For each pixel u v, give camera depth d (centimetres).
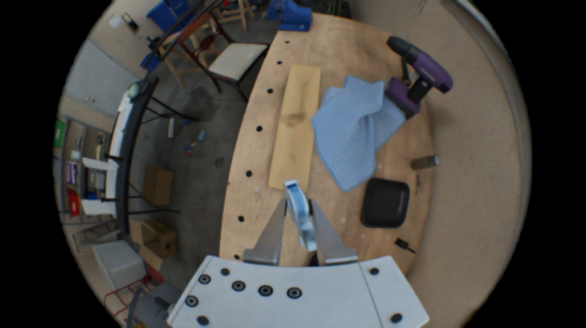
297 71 38.5
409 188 32.5
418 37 33.8
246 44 97.0
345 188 34.8
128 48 88.7
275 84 40.2
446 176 27.9
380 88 34.6
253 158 37.1
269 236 11.3
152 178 102.4
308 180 35.7
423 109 37.5
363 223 31.9
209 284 5.3
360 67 40.4
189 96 142.4
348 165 35.6
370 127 34.2
